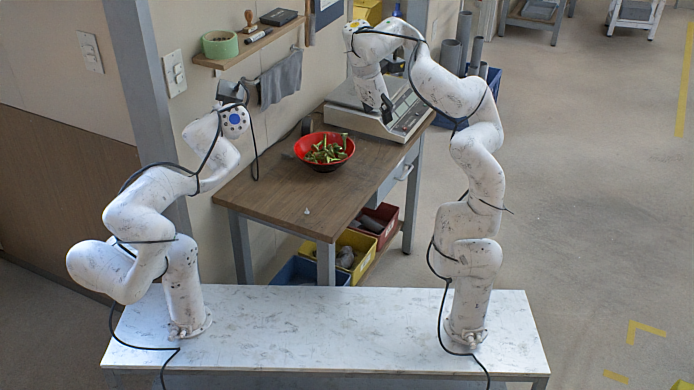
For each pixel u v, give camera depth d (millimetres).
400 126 2179
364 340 1620
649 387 2206
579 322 2458
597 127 3791
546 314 2492
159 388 1924
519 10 5048
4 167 2268
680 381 1855
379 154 2104
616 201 3146
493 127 1424
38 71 1859
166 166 1667
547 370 1547
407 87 2347
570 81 4343
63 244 2383
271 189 1924
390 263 2736
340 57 2475
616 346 2359
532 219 3014
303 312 1701
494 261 1463
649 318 2481
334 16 2267
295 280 2375
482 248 1464
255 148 1866
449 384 1828
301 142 2041
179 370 1560
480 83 1400
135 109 1596
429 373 1548
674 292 2606
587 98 4122
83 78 1774
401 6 3874
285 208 1842
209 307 1713
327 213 1824
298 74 2082
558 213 3057
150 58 1480
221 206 1972
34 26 1750
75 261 1188
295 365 1551
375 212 2696
